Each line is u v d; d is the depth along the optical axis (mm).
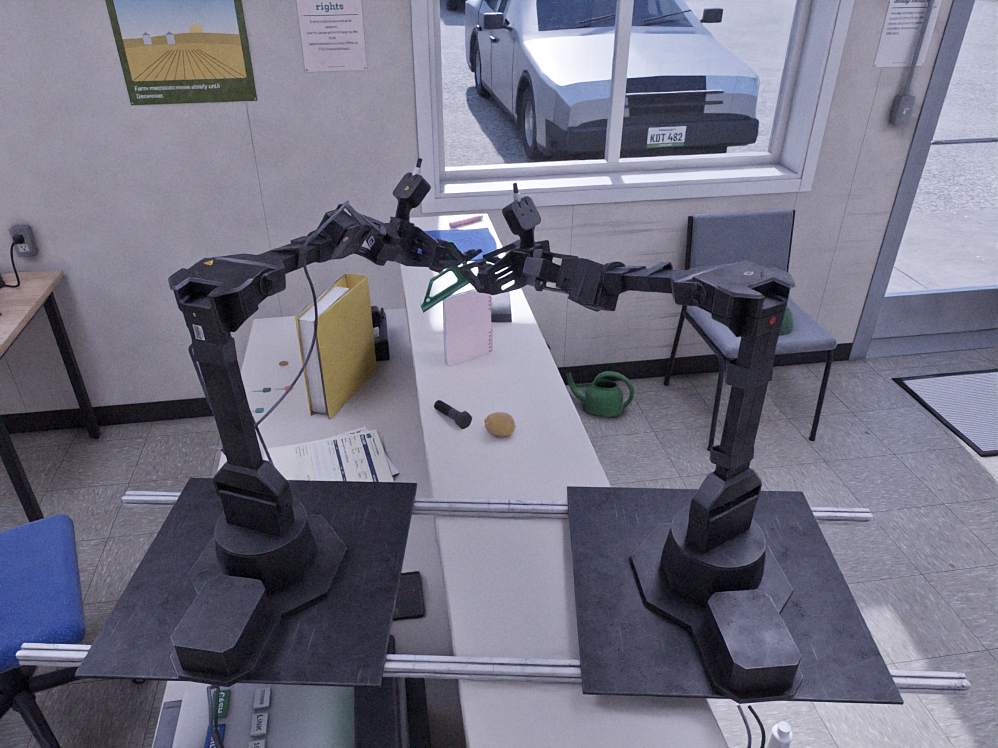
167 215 2819
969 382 3499
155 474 2962
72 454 3074
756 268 869
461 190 2961
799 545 1105
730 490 942
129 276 2919
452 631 1010
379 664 934
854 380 3531
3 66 2483
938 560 2554
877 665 929
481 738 878
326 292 1947
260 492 973
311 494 1206
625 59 2929
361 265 3042
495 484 1266
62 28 2452
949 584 2463
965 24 2902
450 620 1027
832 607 1007
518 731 885
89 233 2809
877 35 2873
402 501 1191
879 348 3776
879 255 3390
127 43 2500
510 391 1511
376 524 1147
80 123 2608
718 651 919
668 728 888
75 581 1847
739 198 3143
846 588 1035
